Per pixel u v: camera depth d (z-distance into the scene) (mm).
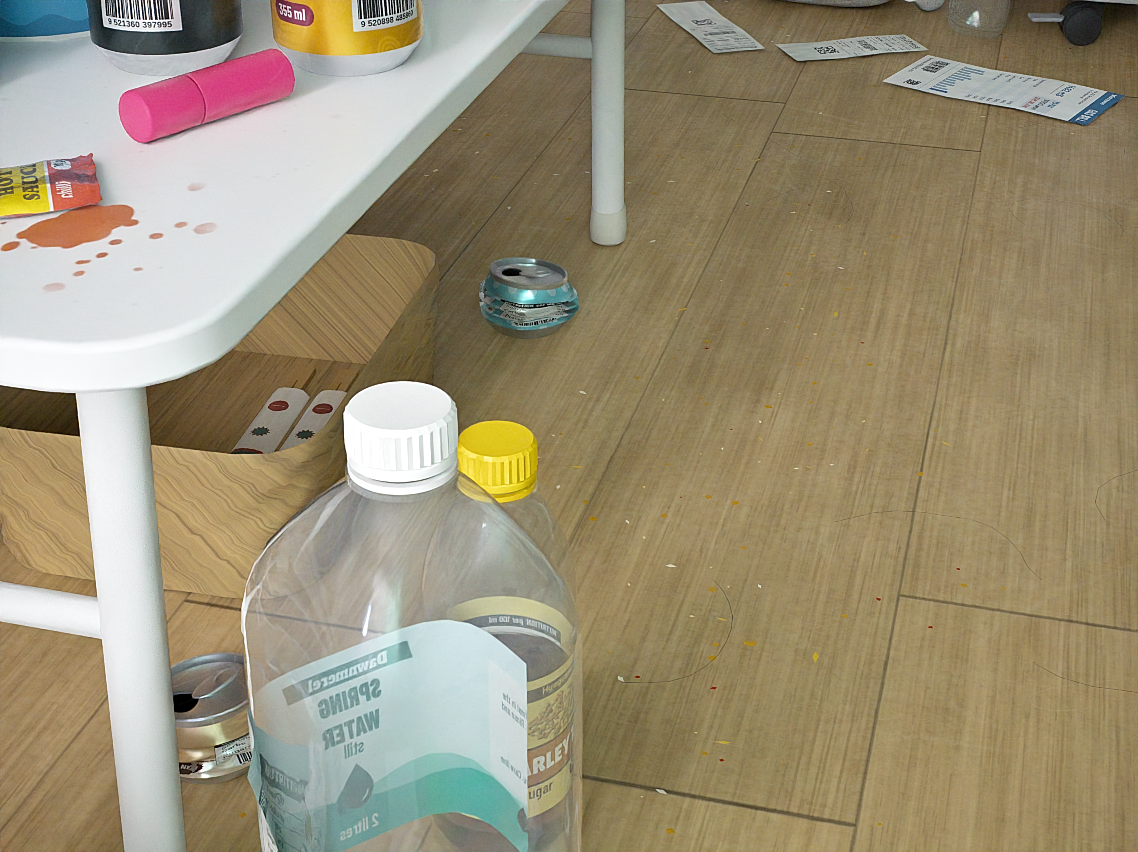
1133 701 902
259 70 716
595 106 1344
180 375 556
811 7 1996
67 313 558
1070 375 1216
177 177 660
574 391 1192
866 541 1032
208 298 568
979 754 865
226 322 566
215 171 666
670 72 1790
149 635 676
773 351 1246
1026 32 1916
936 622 962
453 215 1460
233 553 959
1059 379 1210
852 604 976
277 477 933
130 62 757
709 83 1760
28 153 681
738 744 871
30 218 625
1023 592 987
